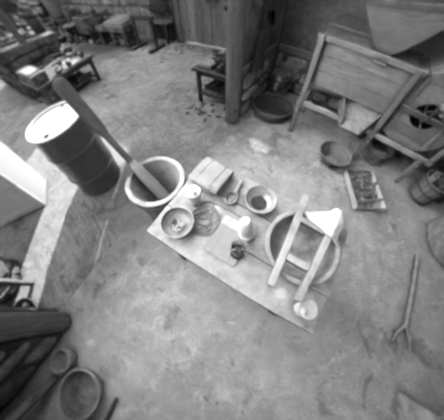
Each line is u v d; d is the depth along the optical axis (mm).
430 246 1442
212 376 1104
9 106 2626
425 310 1231
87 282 1372
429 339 1135
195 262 875
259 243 916
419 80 1103
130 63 3007
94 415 960
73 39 3821
